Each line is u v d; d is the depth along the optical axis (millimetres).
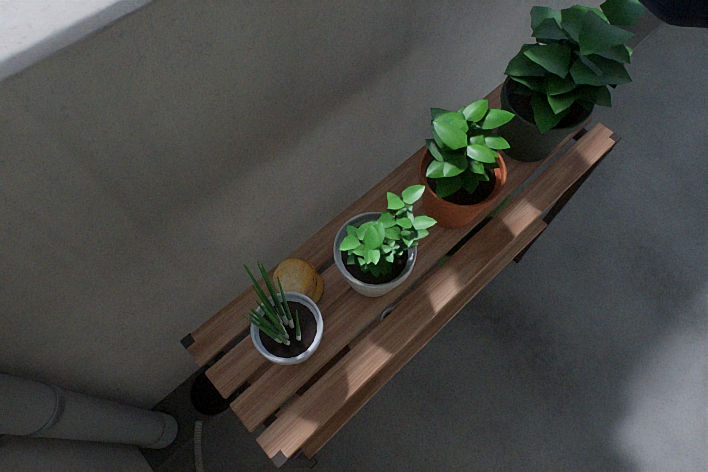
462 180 723
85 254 693
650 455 1237
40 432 739
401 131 1179
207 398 1286
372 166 1201
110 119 565
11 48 474
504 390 1301
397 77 978
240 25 604
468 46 1115
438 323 1114
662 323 1383
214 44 596
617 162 1618
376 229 636
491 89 1433
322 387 724
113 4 502
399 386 1304
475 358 1337
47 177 561
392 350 749
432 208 789
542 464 1226
